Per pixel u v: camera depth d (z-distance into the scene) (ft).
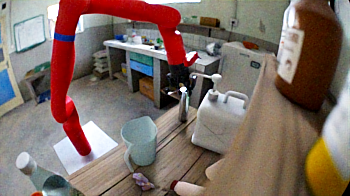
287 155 0.222
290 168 0.189
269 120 0.341
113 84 8.623
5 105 4.224
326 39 0.223
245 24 4.247
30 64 5.602
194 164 1.573
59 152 1.766
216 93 1.589
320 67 0.280
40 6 4.597
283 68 0.463
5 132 3.146
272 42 3.814
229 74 3.693
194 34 5.885
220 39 5.169
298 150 0.225
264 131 0.303
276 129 0.305
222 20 4.783
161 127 2.149
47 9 5.146
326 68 0.261
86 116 5.703
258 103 0.422
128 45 6.335
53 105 1.258
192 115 2.441
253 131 0.306
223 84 3.938
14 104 4.975
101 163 1.459
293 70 0.397
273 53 3.566
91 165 1.399
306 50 0.317
